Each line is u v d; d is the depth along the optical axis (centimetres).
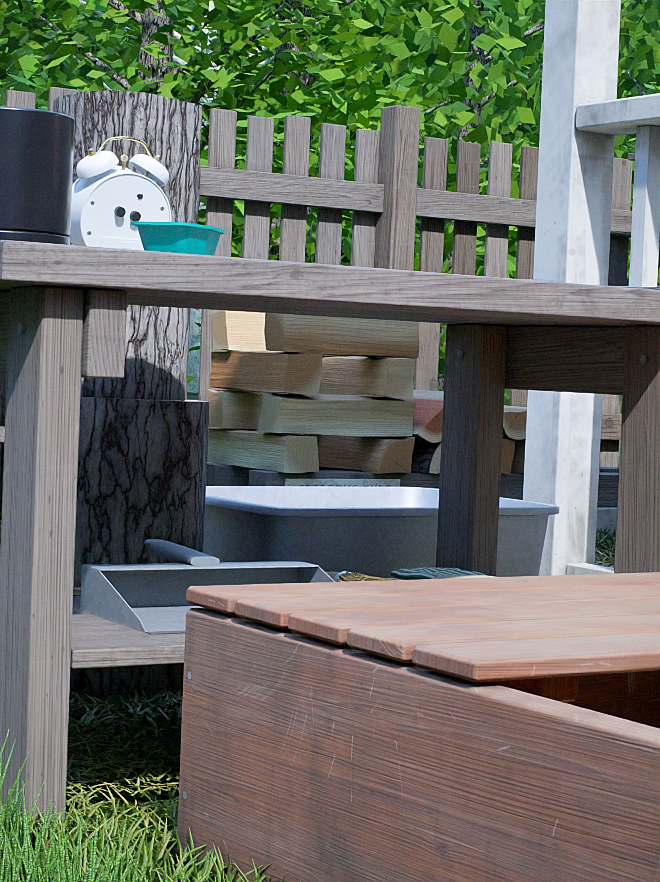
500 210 592.6
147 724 251.3
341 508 261.7
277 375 462.0
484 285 204.3
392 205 565.5
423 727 140.8
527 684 146.4
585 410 299.9
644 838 120.0
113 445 248.2
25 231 201.5
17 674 184.3
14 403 185.9
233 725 165.1
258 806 161.3
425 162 581.6
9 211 200.6
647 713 199.7
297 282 191.8
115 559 248.6
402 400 481.6
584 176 297.1
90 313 182.1
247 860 162.7
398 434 479.9
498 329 256.1
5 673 186.8
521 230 602.4
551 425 298.9
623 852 121.6
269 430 463.3
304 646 155.5
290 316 460.2
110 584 205.7
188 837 171.9
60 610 183.2
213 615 169.4
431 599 171.0
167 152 252.1
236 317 485.1
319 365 463.7
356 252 569.8
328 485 469.3
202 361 544.1
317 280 193.0
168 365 254.7
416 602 168.3
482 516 256.5
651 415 225.9
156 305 236.5
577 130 295.9
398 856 143.3
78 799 189.5
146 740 240.8
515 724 131.4
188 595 172.6
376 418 475.8
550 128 300.2
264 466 468.0
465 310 203.7
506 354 257.5
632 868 120.9
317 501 304.5
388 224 566.7
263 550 262.4
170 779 219.0
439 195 580.0
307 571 224.6
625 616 164.6
